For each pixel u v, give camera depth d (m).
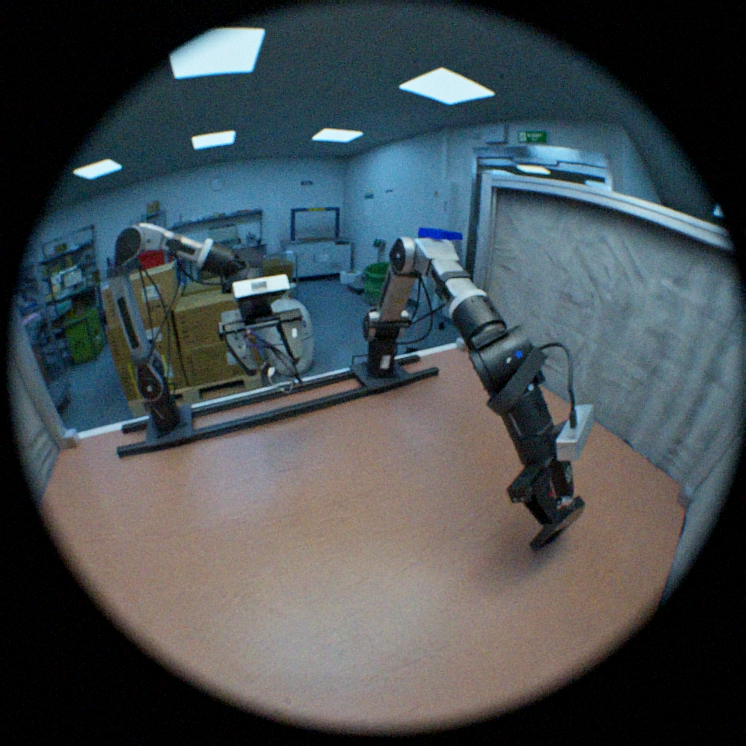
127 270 0.351
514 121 1.952
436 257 0.429
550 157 1.828
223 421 0.626
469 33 0.719
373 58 1.145
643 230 0.426
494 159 2.421
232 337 0.437
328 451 0.579
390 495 0.490
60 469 0.341
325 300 4.350
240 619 0.247
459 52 0.948
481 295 0.363
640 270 0.472
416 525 0.434
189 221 4.230
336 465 0.547
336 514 0.448
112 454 0.450
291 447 0.580
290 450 0.572
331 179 5.267
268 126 2.575
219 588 0.284
